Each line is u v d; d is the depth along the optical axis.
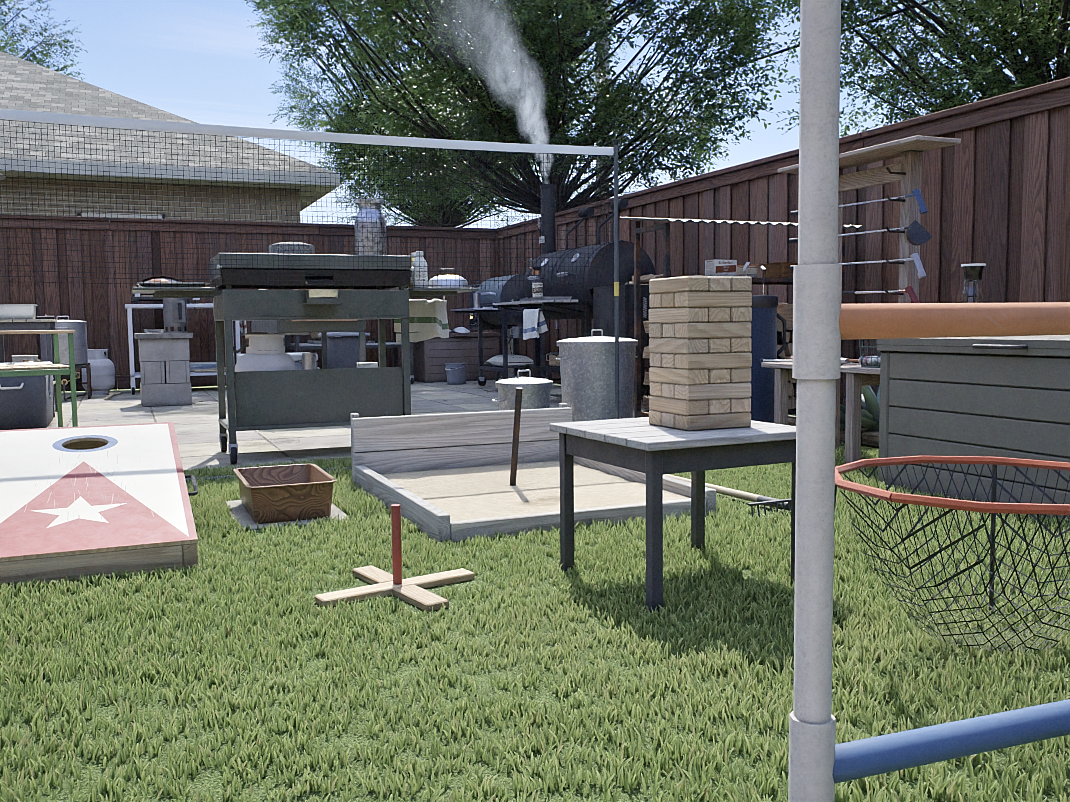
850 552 2.731
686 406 2.373
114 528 2.709
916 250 4.383
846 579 2.438
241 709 1.697
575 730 1.583
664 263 5.449
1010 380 3.293
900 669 1.789
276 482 3.701
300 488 3.291
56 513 2.791
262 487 3.228
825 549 0.690
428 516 3.044
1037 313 0.743
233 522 3.258
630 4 14.854
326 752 1.495
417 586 2.407
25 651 1.967
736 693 1.699
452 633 2.098
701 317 2.369
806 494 0.689
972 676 1.790
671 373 2.431
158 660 1.914
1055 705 0.795
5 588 2.419
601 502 3.349
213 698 1.708
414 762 1.467
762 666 1.876
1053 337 3.241
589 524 3.130
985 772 1.428
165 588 2.446
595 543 2.932
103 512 2.819
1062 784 1.353
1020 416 3.262
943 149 5.546
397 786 1.390
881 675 1.821
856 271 6.248
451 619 2.197
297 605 2.245
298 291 4.777
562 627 2.090
